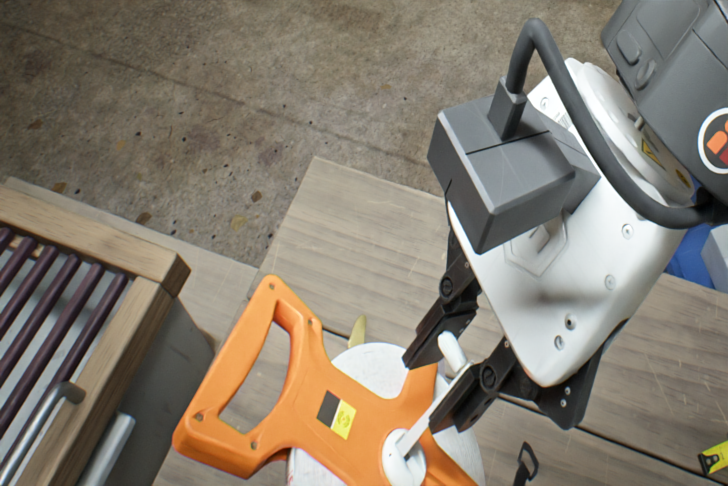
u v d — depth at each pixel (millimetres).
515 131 228
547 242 287
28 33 1912
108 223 936
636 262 266
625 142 265
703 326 670
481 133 227
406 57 1886
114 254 659
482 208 210
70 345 835
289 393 334
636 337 662
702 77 228
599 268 271
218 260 908
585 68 299
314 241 715
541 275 286
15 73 1828
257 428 312
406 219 732
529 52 208
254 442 308
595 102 275
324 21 1959
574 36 1943
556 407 294
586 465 596
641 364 648
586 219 277
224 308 870
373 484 334
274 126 1744
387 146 1715
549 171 226
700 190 269
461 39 1929
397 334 660
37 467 551
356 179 759
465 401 320
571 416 289
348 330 661
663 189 269
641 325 669
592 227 275
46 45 1887
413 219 732
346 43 1912
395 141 1724
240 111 1769
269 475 587
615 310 271
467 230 221
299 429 326
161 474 586
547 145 235
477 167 216
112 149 1695
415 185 1652
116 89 1803
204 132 1729
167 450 749
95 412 586
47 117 1747
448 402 316
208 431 296
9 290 874
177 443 295
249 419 613
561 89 205
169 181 1645
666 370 645
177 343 720
